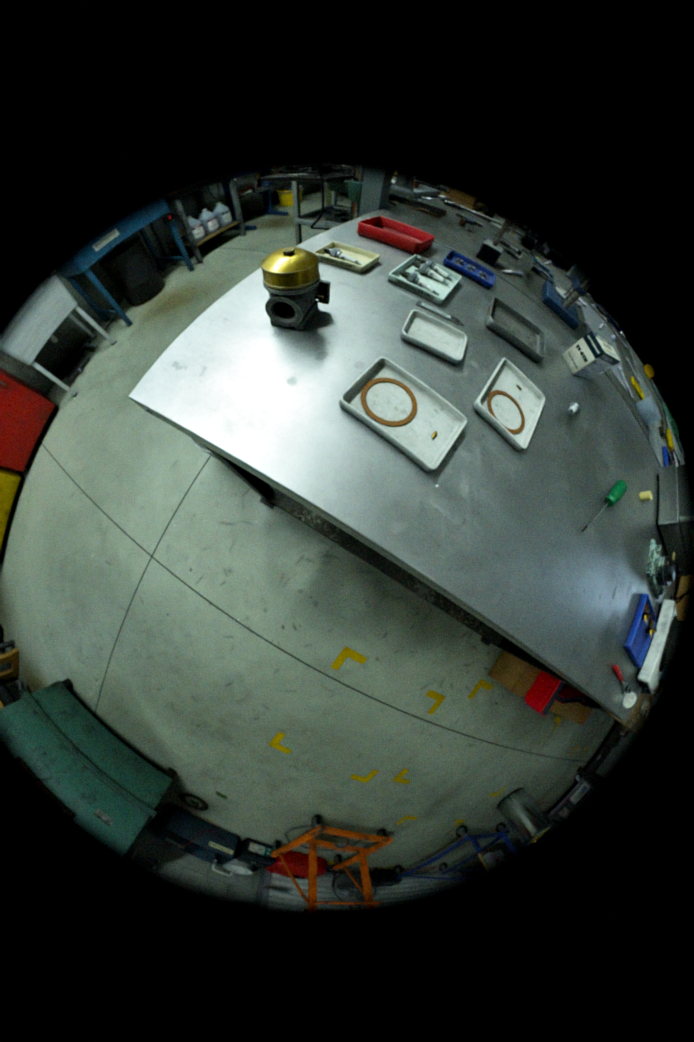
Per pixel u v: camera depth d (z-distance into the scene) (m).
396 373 0.262
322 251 0.271
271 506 1.159
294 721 1.124
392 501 0.261
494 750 1.108
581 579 0.258
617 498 0.240
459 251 0.284
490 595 0.257
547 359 0.272
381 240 0.274
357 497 0.261
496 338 0.272
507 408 0.263
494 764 1.102
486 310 0.275
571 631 0.255
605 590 0.257
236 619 1.145
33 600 1.137
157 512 1.163
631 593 0.256
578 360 0.242
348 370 0.267
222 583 1.151
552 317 0.283
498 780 1.093
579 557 0.259
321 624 1.145
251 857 0.873
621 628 0.254
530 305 0.279
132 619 1.141
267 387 0.266
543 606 0.256
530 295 0.281
